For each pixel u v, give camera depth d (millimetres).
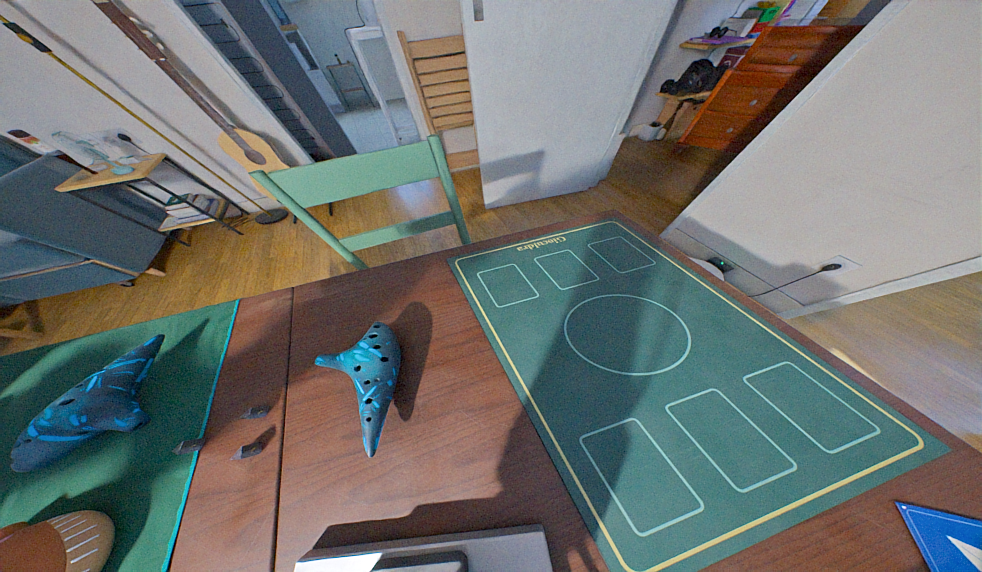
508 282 314
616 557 159
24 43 954
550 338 261
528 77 998
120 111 1189
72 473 213
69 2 907
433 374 247
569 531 170
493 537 163
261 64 1373
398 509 184
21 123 1132
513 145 1262
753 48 1360
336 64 3112
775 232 909
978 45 489
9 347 1185
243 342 287
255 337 290
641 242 344
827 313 1009
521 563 154
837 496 170
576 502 177
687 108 1906
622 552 160
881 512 166
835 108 671
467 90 1439
